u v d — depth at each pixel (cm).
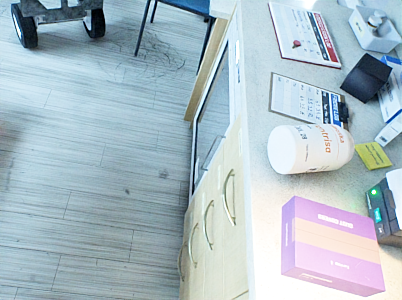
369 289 62.1
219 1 147.7
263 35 109.3
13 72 194.0
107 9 246.0
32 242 144.7
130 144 184.4
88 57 214.3
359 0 152.2
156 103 205.4
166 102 207.8
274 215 72.0
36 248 143.7
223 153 108.6
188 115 198.9
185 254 139.3
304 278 63.8
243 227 78.2
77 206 158.1
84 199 160.8
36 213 152.0
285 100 93.2
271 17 116.2
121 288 142.4
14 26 214.9
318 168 74.8
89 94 197.6
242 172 86.0
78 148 175.6
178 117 203.1
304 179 79.5
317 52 108.7
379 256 65.2
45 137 174.9
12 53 201.9
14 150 166.8
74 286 138.8
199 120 176.7
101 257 147.7
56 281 138.4
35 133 174.9
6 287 133.2
